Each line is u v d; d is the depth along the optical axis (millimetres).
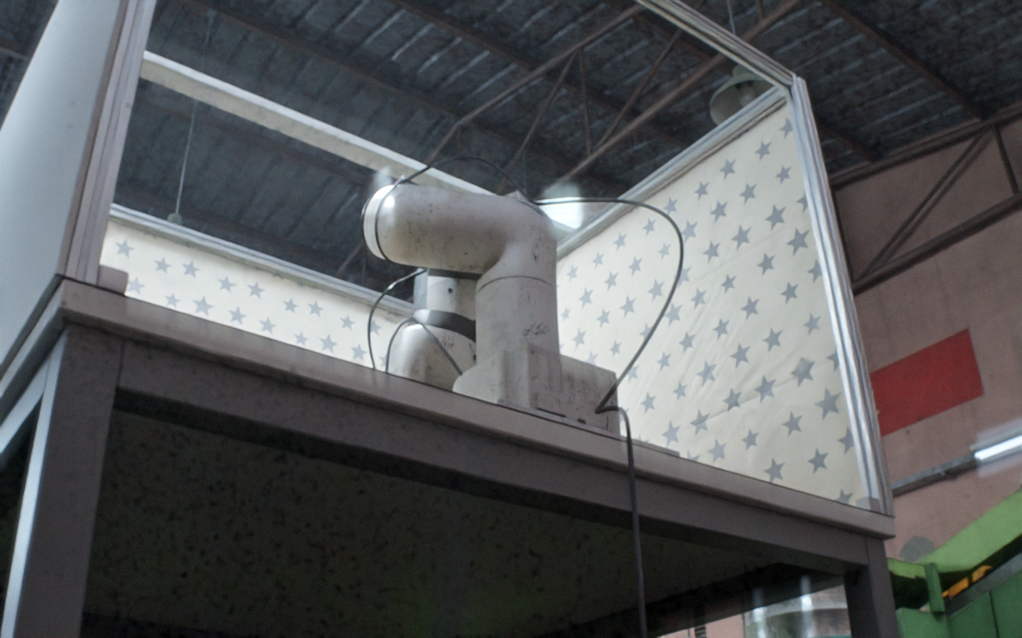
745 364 1303
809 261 1260
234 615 1290
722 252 1393
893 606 1019
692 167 1493
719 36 1257
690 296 1423
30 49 7523
